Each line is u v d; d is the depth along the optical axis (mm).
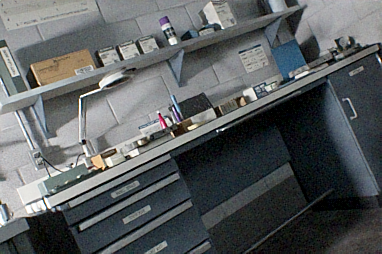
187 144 1927
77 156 2289
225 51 2962
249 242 2702
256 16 3181
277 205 2878
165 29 2525
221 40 2893
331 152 2655
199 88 2780
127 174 1704
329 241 2382
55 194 1570
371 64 2698
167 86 2665
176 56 2603
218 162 2663
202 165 2601
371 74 2674
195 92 2757
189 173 2545
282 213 2883
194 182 2548
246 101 2920
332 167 2694
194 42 2528
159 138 2011
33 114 2225
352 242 2237
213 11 2705
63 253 1871
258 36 3145
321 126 2642
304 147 2828
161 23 2532
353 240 2256
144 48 2406
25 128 2166
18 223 1441
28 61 2274
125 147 1966
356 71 2607
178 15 2829
